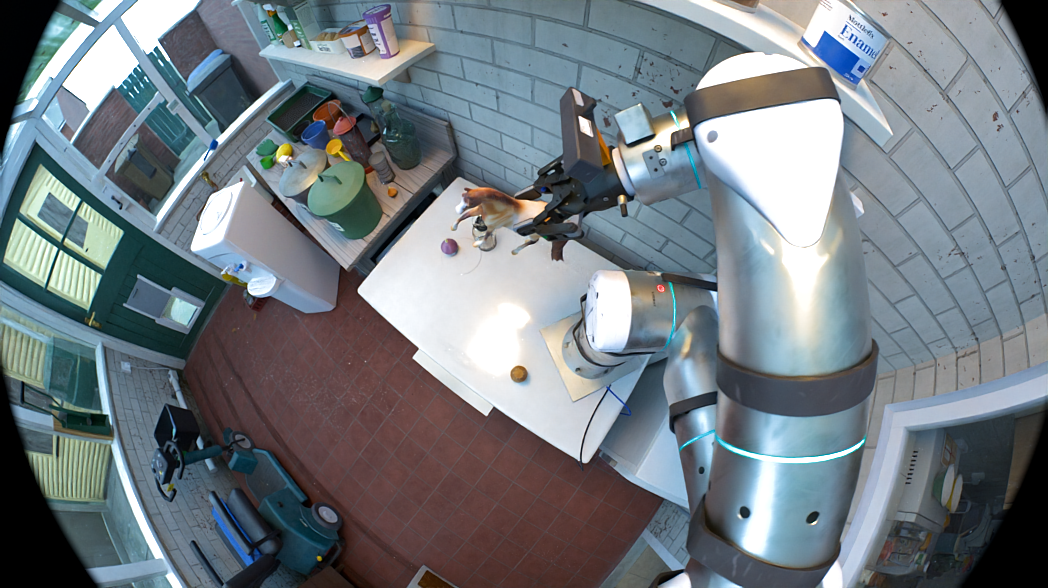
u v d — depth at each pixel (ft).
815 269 0.341
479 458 4.418
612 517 3.921
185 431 2.396
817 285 0.336
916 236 0.806
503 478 4.274
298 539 2.655
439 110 2.942
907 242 0.880
